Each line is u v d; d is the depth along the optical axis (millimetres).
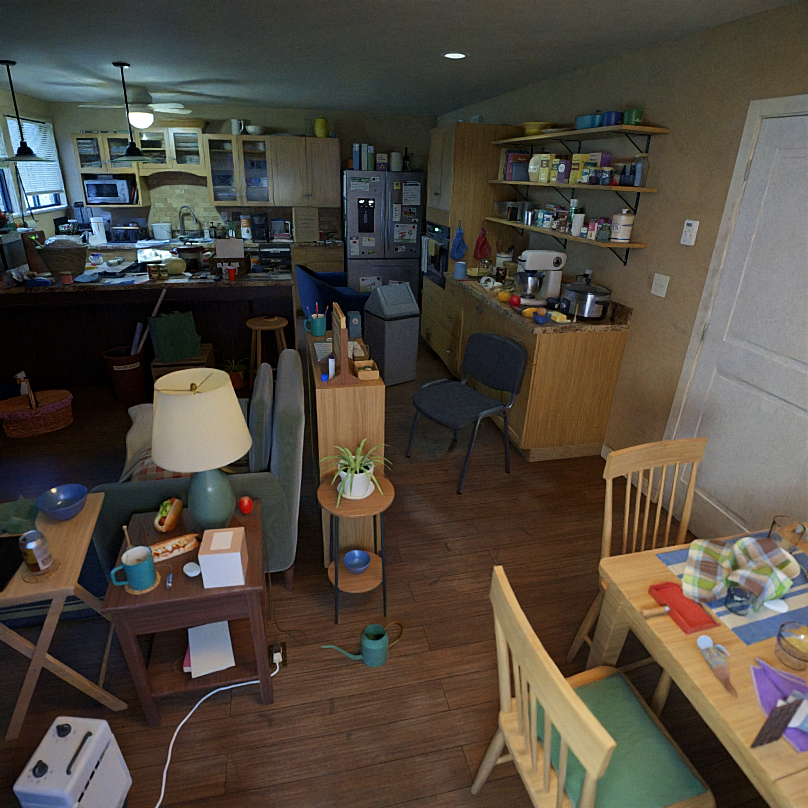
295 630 2005
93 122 5513
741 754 966
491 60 3199
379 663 1864
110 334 4063
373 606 2141
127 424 3580
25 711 1518
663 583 1258
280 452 1882
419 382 4483
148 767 1503
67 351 4037
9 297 3520
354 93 4721
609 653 1409
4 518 1589
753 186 2127
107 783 1297
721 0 1910
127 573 1389
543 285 3476
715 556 1378
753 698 988
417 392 3088
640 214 2849
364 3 2195
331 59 3323
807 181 1895
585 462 3298
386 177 5777
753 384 2210
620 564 1351
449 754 1582
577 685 1337
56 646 1882
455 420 2793
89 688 1586
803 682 1009
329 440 2067
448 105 5314
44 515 1627
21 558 1427
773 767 861
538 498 2910
